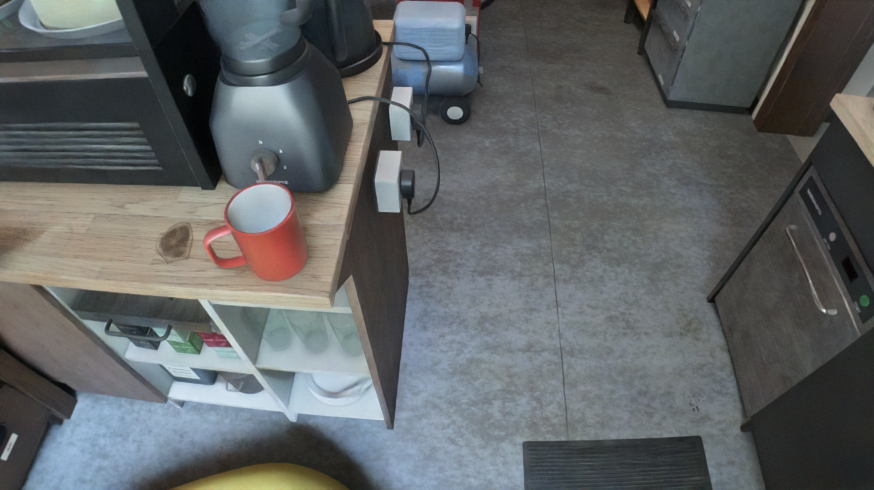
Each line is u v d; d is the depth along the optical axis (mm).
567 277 1741
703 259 1795
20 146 621
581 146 2183
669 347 1566
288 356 1109
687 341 1579
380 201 887
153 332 1127
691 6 2004
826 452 982
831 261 1057
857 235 954
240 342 1014
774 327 1271
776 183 2065
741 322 1452
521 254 1803
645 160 2135
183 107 577
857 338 956
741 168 2121
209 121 619
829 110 2152
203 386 1353
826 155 1061
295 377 1384
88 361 1120
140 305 954
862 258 957
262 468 1078
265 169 627
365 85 858
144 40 492
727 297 1549
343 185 703
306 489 1025
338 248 633
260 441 1358
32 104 565
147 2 481
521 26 2860
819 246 1106
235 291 589
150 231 645
